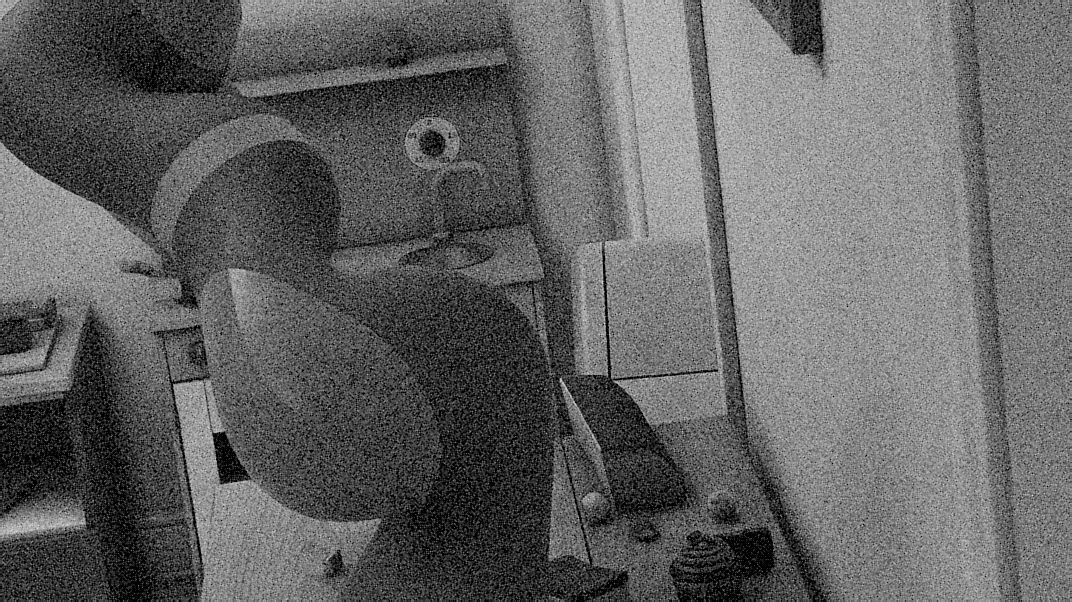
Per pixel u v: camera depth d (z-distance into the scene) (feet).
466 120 15.618
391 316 6.487
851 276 7.017
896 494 6.769
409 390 6.420
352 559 9.097
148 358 16.029
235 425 6.506
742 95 8.827
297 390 6.393
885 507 6.980
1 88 7.231
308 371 6.407
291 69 15.478
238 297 6.604
